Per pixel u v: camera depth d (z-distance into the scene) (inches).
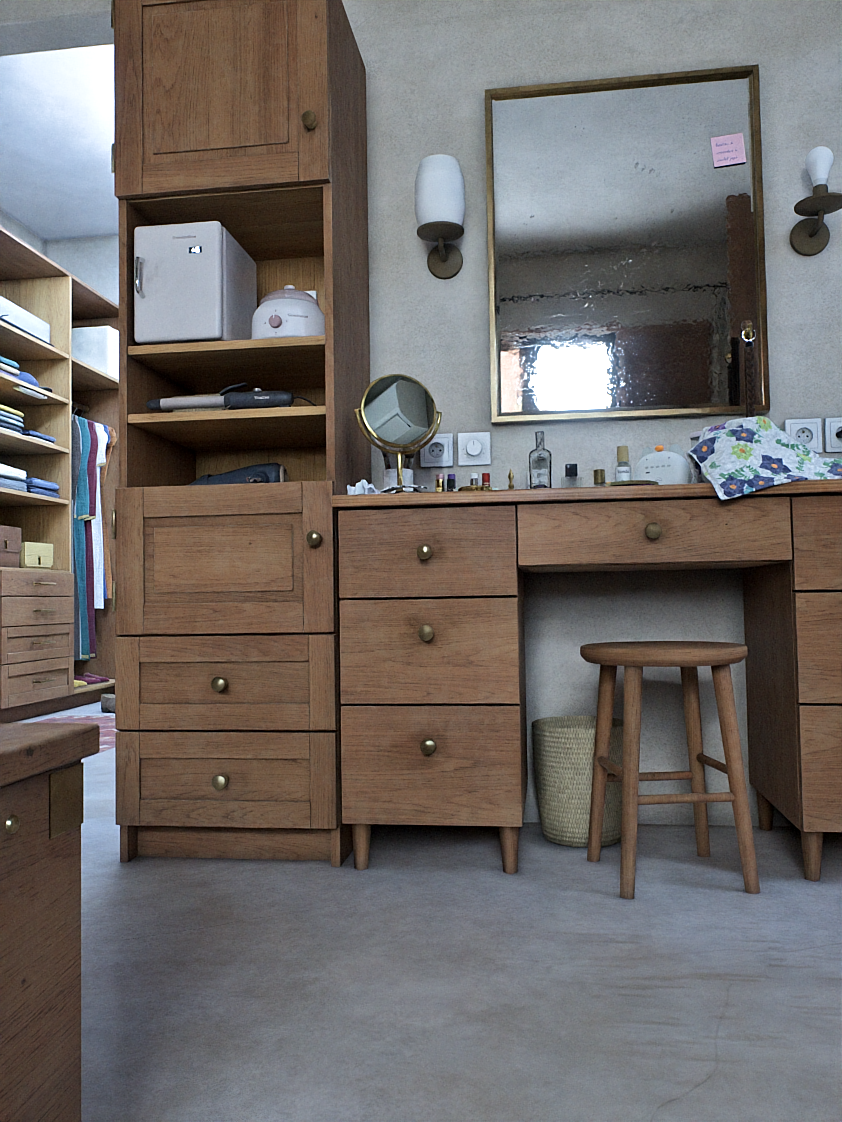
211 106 76.61
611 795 77.63
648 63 88.37
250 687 74.25
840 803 66.20
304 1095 39.62
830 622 66.81
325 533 73.65
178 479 87.90
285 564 74.10
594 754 73.76
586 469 87.56
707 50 87.65
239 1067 42.10
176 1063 42.56
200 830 76.76
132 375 78.55
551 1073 41.11
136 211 80.06
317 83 75.33
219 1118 37.97
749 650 82.81
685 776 74.10
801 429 84.90
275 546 74.27
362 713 71.23
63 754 27.73
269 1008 48.13
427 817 70.21
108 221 210.09
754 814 84.17
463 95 90.73
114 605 75.61
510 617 69.98
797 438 84.91
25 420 188.13
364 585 71.64
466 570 70.59
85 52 145.54
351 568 71.83
